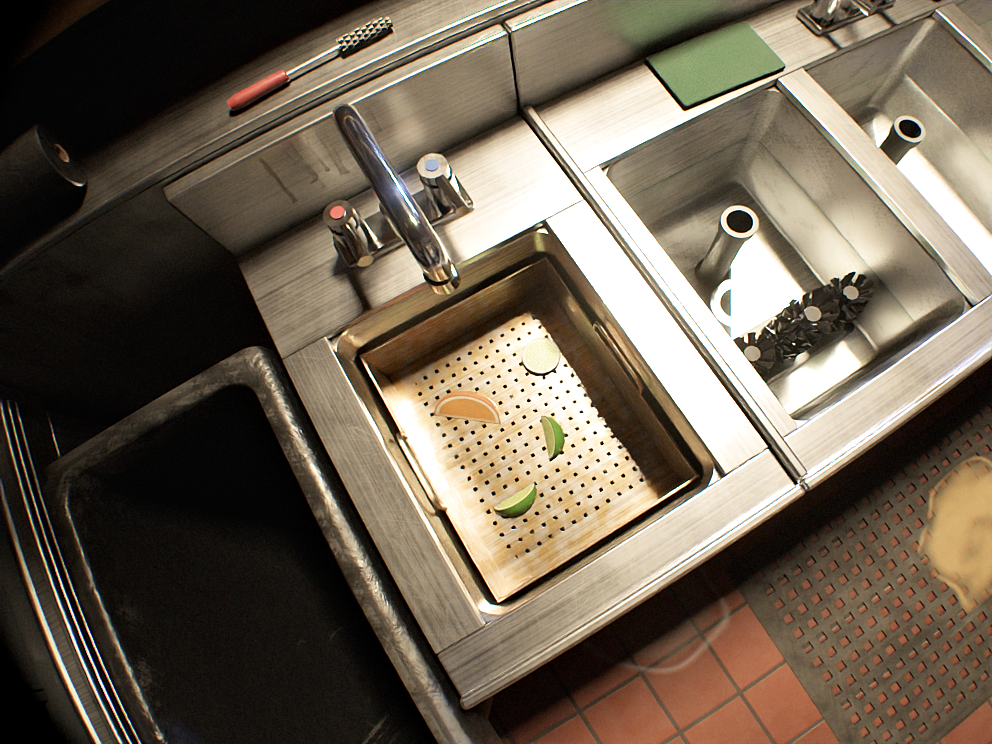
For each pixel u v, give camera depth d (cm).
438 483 61.1
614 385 71.2
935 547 121.5
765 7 70.2
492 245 59.3
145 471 59.3
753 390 54.8
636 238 59.7
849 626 116.7
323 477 52.1
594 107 64.7
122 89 49.6
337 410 54.0
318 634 80.2
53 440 58.4
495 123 63.5
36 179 40.9
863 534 122.5
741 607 118.6
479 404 68.4
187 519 68.3
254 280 58.1
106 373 65.0
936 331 59.4
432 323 64.9
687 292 57.9
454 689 49.2
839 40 68.5
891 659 114.5
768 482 52.2
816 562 120.8
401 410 65.8
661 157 68.7
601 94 65.3
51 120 48.8
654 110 64.6
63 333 55.1
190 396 54.3
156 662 49.8
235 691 57.6
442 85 54.3
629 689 113.7
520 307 74.3
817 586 119.3
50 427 58.9
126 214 48.2
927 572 119.9
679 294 57.8
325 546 99.8
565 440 69.1
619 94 65.3
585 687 113.8
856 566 121.0
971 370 54.3
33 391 59.1
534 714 112.1
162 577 58.2
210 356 75.2
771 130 73.0
